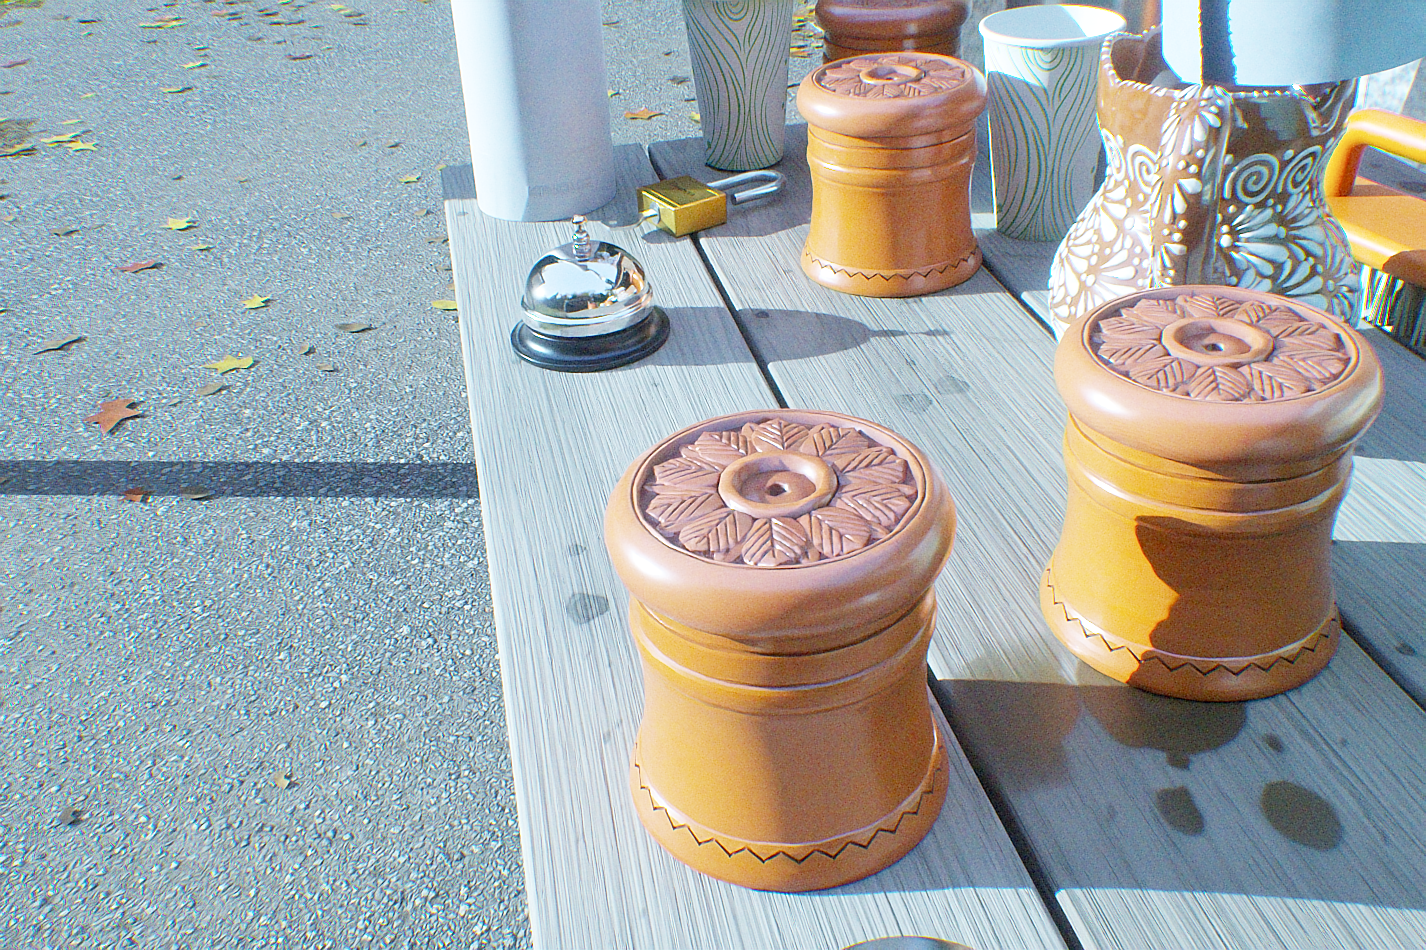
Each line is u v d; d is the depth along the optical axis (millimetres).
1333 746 449
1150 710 468
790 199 905
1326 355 453
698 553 383
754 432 437
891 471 412
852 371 693
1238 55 551
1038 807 434
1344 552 537
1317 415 427
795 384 686
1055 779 444
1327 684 474
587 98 880
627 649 515
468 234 888
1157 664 472
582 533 584
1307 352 455
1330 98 554
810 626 369
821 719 392
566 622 532
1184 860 413
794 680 384
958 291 766
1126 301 498
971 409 652
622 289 712
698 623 376
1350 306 589
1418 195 838
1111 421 445
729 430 443
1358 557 534
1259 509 442
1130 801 434
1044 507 578
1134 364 459
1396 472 583
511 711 490
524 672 508
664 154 999
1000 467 607
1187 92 534
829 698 387
